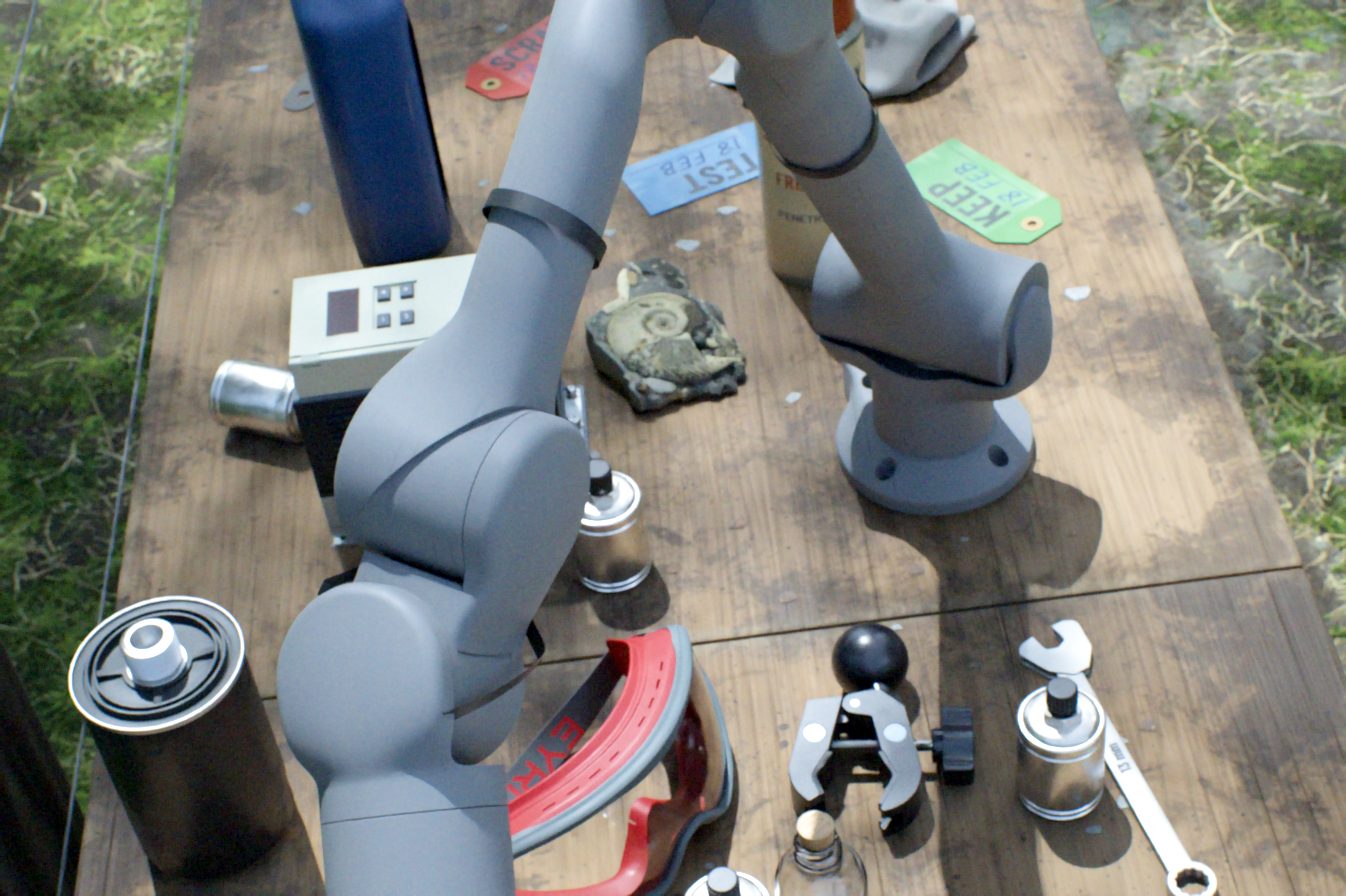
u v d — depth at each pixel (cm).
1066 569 114.9
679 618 115.2
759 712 110.1
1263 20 297.1
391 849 74.4
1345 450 238.2
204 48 159.3
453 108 150.6
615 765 99.4
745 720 109.8
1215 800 103.5
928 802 105.1
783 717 109.7
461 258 117.4
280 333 135.2
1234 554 114.4
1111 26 299.7
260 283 139.0
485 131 148.3
